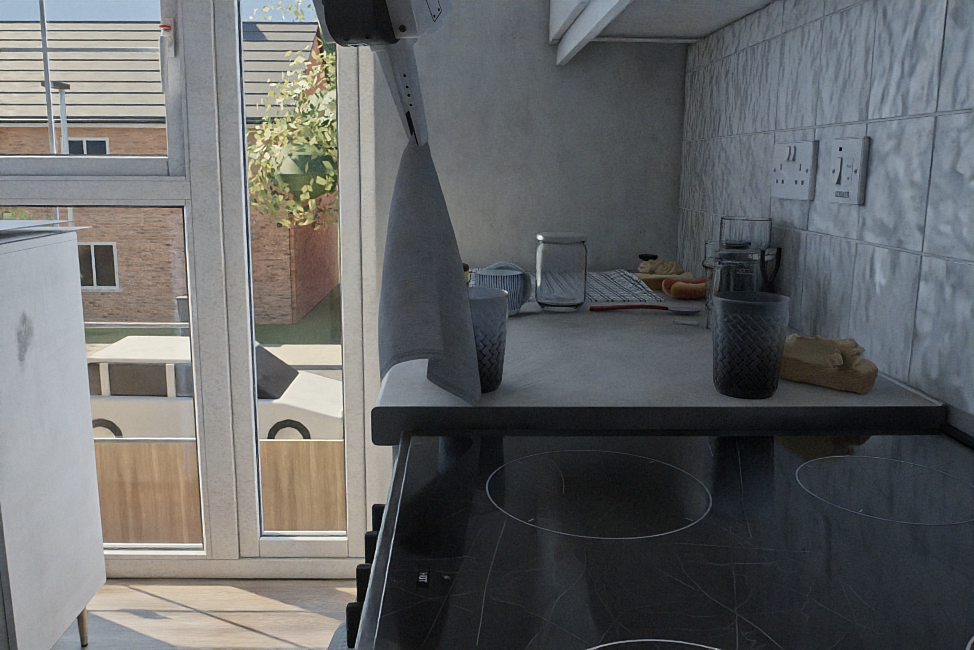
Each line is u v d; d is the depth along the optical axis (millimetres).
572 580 503
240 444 2189
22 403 1554
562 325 1239
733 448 743
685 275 1598
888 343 942
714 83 1596
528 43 1785
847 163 1024
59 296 1704
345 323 2135
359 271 2111
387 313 730
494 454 723
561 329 1208
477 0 1765
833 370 887
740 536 565
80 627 1903
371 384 2156
